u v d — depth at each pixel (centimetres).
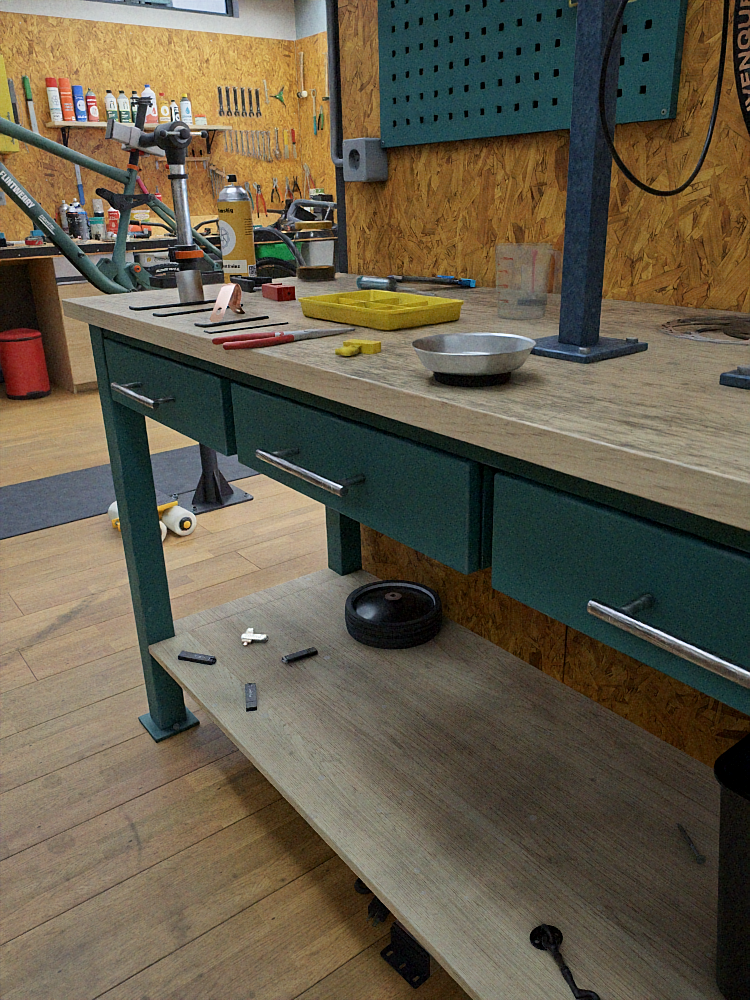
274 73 557.7
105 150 504.3
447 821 112.1
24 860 135.9
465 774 121.1
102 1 487.4
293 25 556.7
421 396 65.7
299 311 115.5
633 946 92.8
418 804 115.4
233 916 124.3
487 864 104.8
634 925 95.5
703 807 113.3
